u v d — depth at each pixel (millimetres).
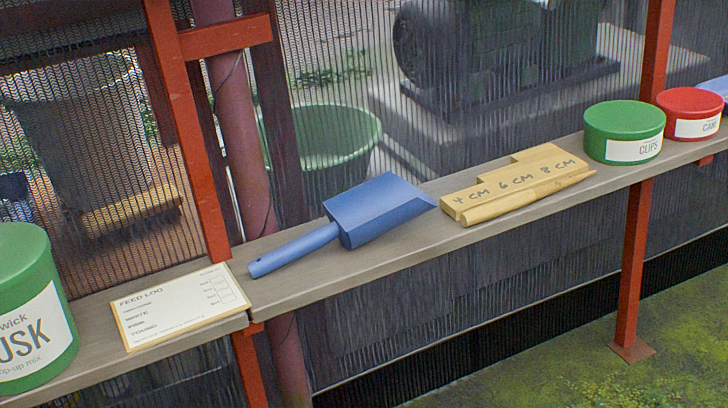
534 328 1320
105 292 846
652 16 1013
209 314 784
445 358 1253
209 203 832
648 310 1397
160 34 727
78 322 803
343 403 1195
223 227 854
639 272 1236
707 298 1409
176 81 755
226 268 854
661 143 977
